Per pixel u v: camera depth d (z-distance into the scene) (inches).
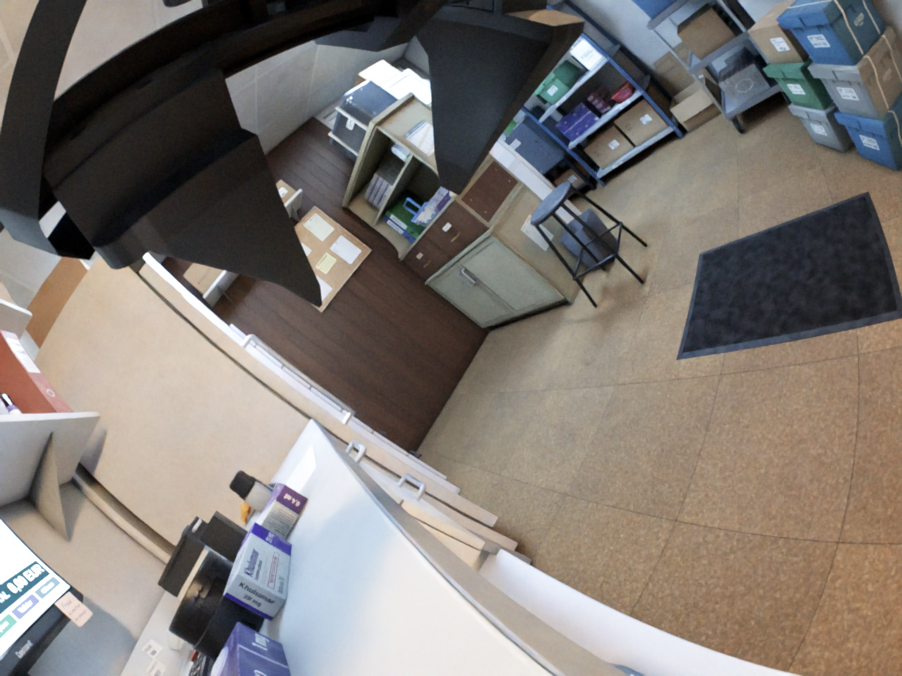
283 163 109.18
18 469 14.38
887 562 9.48
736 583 22.12
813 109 32.00
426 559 5.10
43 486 17.47
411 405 114.42
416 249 108.95
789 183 42.74
